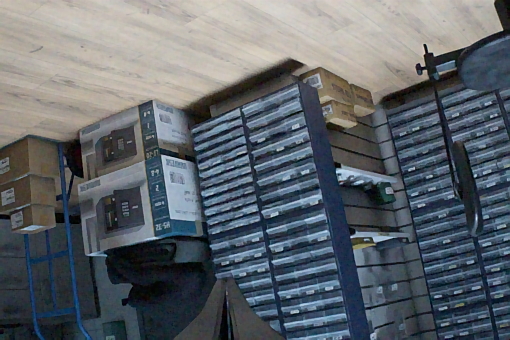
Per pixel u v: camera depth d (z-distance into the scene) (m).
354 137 3.094
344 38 2.461
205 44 2.314
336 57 2.638
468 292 2.755
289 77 2.710
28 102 2.531
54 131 2.920
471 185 1.365
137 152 2.741
